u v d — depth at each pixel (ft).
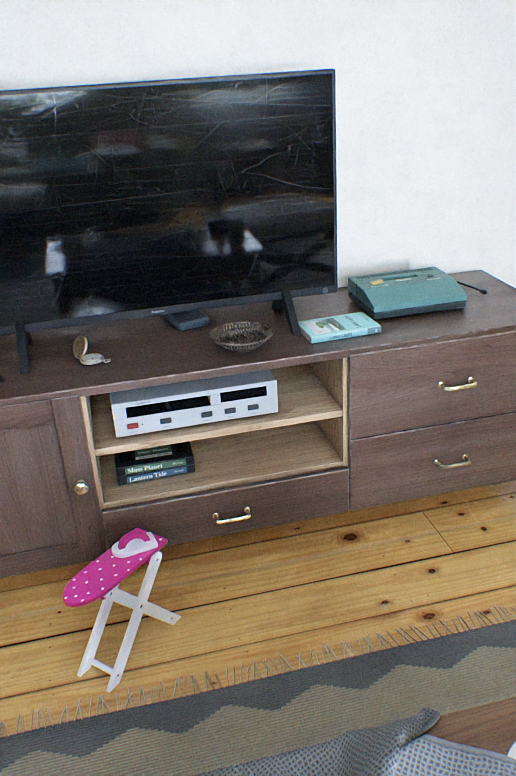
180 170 5.496
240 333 5.905
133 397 5.619
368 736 2.894
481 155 6.873
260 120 5.488
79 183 5.363
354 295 6.480
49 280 5.592
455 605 5.717
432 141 6.706
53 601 5.977
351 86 6.337
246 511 5.960
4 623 5.778
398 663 5.205
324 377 6.283
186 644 5.488
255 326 5.908
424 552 6.302
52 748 4.719
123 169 5.396
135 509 5.748
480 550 6.290
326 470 6.073
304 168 5.712
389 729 2.875
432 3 6.220
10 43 5.602
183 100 5.304
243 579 6.105
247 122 5.471
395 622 5.586
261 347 5.756
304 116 5.553
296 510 6.123
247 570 6.203
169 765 4.569
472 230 7.163
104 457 6.367
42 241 5.465
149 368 5.499
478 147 6.835
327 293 6.191
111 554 5.217
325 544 6.463
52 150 5.230
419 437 6.122
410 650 5.315
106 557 5.190
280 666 5.256
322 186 5.803
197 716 4.887
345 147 6.538
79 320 5.773
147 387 5.766
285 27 6.021
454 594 5.827
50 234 5.458
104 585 4.927
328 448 6.322
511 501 6.901
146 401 5.576
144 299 5.828
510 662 5.165
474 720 3.059
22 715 4.983
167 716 4.899
